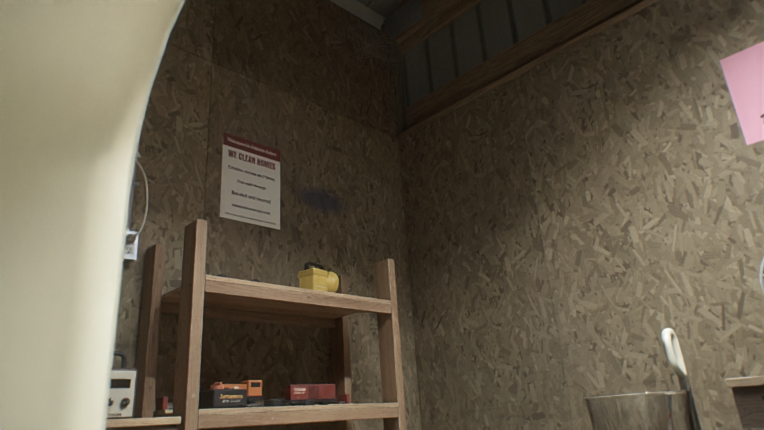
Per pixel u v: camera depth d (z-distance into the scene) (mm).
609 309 2214
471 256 2766
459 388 2661
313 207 2702
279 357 2325
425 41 3564
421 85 3497
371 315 2762
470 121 2949
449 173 2984
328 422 2401
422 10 3515
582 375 2240
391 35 3694
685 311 2012
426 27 3513
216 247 2269
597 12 2639
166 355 2000
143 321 1924
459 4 3336
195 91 2419
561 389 2292
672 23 2259
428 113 3343
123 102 120
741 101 2015
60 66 110
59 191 108
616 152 2323
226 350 2168
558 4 2858
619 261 2223
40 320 99
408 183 3201
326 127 2931
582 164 2426
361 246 2854
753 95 1990
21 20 103
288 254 2514
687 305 2012
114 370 1573
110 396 1543
